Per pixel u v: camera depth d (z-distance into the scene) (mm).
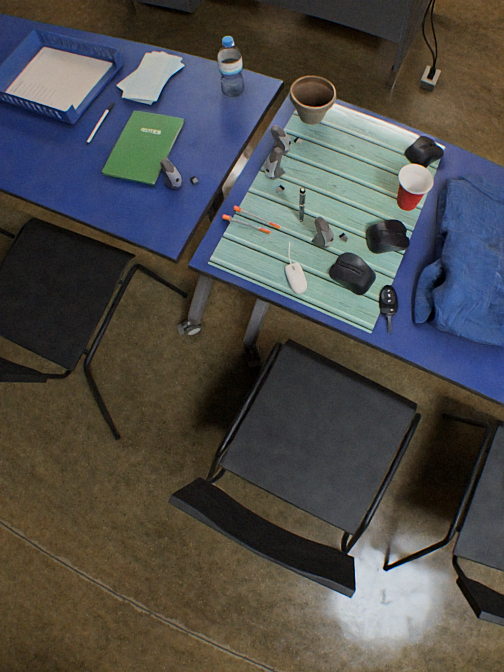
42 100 1388
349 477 1386
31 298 1555
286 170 1291
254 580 1729
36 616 1700
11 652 1662
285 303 1198
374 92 2259
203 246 1242
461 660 1615
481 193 1242
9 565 1753
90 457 1860
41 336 1515
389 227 1201
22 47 1406
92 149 1335
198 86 1380
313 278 1211
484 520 1337
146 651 1664
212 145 1321
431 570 1714
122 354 1960
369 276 1171
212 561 1751
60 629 1687
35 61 1439
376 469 1391
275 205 1265
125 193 1291
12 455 1867
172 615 1700
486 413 1856
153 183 1293
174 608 1707
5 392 1934
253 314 1780
